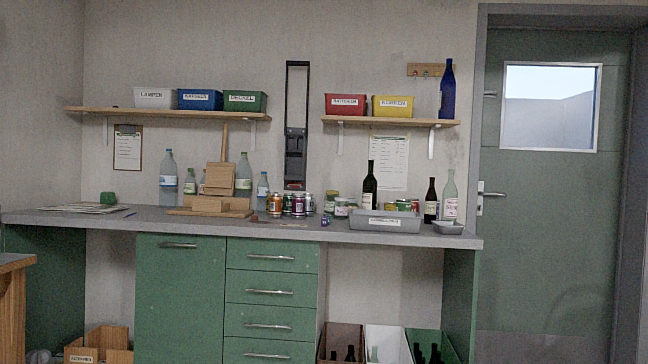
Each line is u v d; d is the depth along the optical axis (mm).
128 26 2415
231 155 2401
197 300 1843
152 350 1865
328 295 2391
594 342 2501
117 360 1963
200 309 1843
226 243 1833
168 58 2406
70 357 1978
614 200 2466
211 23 2382
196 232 1791
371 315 2379
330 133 2358
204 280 1837
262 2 2358
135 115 2379
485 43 2276
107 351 1965
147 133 2430
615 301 2466
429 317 2357
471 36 2287
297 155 2361
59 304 2271
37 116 2107
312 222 2000
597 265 2486
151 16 2404
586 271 2491
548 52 2462
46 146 2178
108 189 2458
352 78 2339
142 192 2444
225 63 2384
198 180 2419
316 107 2358
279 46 2360
